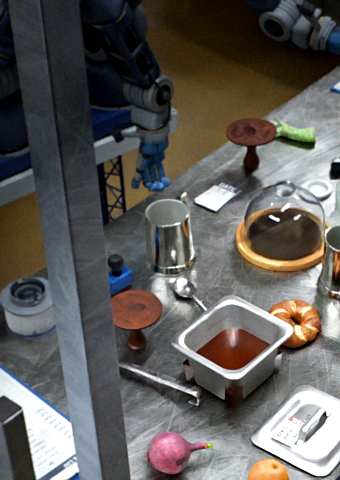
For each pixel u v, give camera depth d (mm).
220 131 4511
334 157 2958
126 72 2464
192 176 2900
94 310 1529
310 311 2548
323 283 2622
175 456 2248
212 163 2935
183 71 4774
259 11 2500
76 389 1621
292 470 2306
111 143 2735
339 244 2634
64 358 1595
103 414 1644
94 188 1427
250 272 2676
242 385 2382
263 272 2677
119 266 2570
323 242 2728
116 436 1692
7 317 2518
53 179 1390
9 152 2627
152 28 4983
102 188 3298
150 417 2390
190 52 4866
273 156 2957
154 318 2443
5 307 2492
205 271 2676
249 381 2395
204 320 2428
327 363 2495
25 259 4022
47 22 1254
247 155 2904
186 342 2402
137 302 2473
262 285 2648
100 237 1475
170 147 4441
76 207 1417
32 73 1306
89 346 1554
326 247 2564
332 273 2585
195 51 4871
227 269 2681
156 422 2381
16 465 1607
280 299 2620
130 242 2737
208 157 2951
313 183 2878
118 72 2476
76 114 1348
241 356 2438
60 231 1439
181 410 2403
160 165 2668
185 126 4529
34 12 1249
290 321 2528
